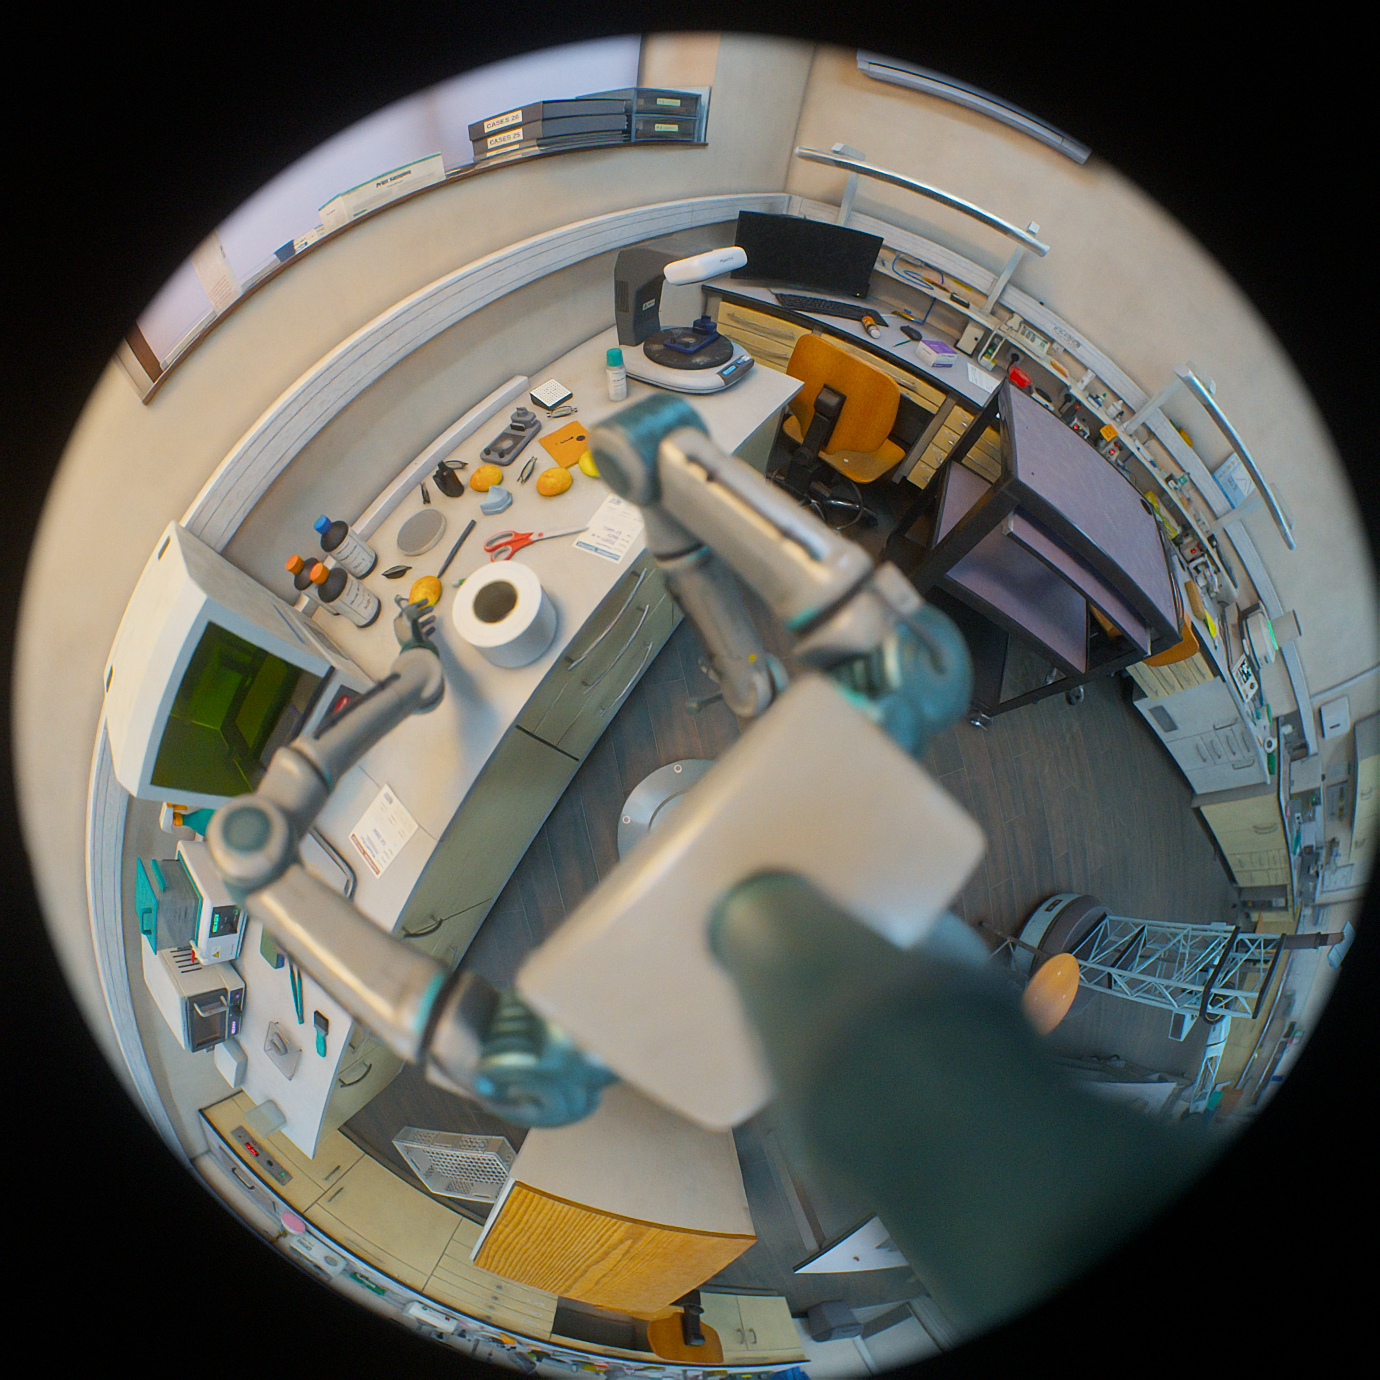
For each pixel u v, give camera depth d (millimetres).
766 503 288
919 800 223
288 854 217
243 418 290
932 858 216
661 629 1322
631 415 286
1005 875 1475
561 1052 196
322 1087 433
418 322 452
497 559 741
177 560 213
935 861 215
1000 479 656
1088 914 1154
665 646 1591
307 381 345
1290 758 842
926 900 210
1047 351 922
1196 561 955
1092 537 608
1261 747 893
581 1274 353
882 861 214
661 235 740
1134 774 1641
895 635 273
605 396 866
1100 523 627
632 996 190
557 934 205
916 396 1162
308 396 370
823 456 1275
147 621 193
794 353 915
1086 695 1713
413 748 651
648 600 1043
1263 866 1040
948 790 1542
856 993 66
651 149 369
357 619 653
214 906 401
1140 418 773
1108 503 657
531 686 691
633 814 1403
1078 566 692
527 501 776
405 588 717
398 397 593
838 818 218
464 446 810
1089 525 617
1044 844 1516
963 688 280
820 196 767
